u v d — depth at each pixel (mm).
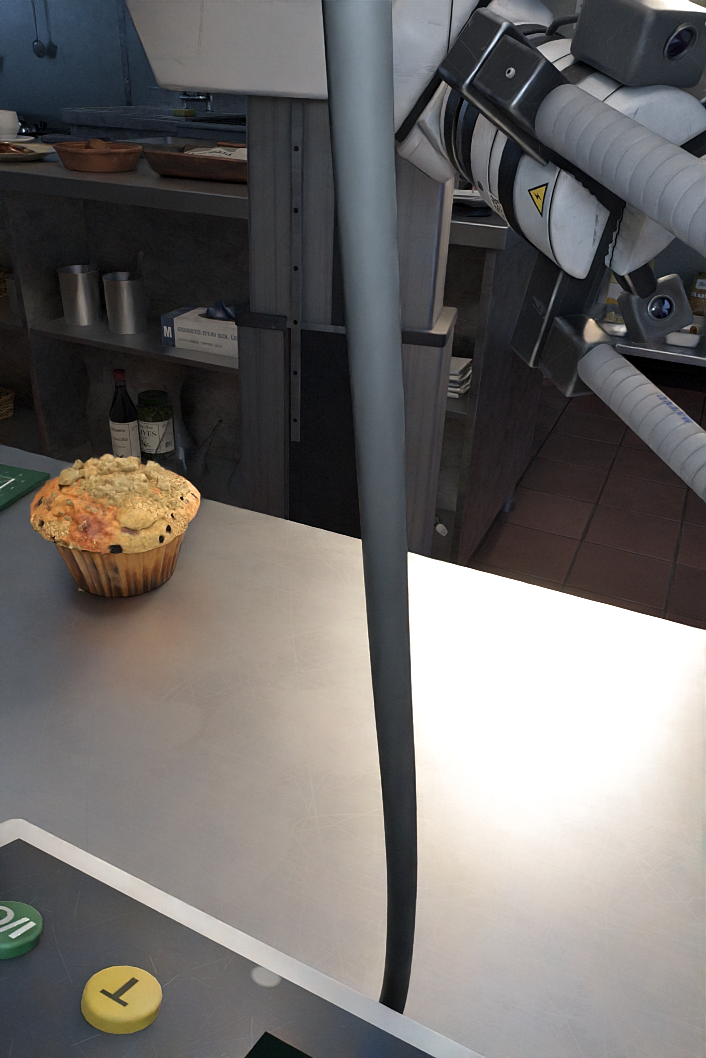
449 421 1906
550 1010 226
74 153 1783
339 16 75
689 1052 217
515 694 341
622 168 206
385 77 79
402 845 162
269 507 1045
